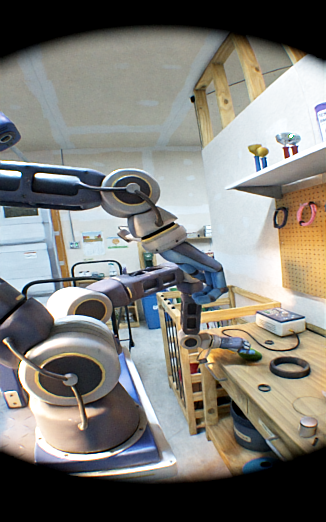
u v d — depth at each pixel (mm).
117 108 2361
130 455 281
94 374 284
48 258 3359
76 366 278
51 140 3000
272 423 585
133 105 2326
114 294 606
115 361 294
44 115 2341
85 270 3539
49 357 273
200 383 1543
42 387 271
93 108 2314
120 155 3489
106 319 577
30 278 3339
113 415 292
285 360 865
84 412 268
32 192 281
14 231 3257
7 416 402
